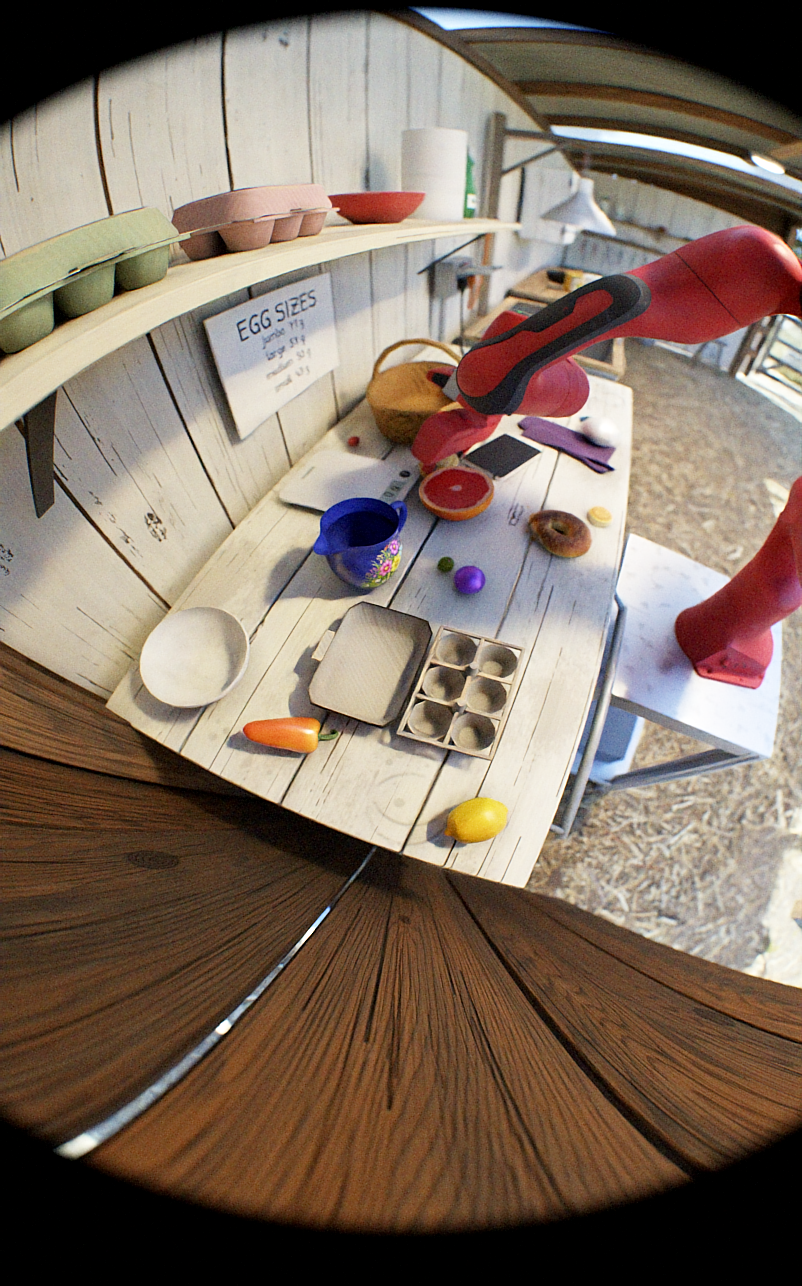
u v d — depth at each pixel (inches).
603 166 61.40
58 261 3.99
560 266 105.20
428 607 22.72
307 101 6.13
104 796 14.83
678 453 85.57
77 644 17.55
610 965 13.71
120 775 18.77
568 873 42.61
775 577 17.63
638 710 24.53
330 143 10.79
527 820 17.08
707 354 124.55
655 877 41.27
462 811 15.85
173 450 18.88
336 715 19.65
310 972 7.74
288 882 16.00
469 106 13.47
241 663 20.17
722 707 23.29
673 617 26.82
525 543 25.12
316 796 17.64
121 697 19.71
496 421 25.48
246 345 18.04
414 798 17.69
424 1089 3.35
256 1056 3.36
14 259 3.02
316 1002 6.16
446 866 16.07
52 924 4.33
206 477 22.36
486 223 17.87
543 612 22.61
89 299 5.73
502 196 36.00
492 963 12.28
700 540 70.42
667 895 39.68
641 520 72.24
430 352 39.92
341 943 10.72
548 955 14.69
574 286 61.98
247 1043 3.68
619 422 33.37
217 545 26.28
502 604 22.86
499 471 27.85
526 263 67.09
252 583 23.48
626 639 25.91
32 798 9.48
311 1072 3.33
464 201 19.83
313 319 21.55
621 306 10.26
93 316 5.63
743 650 21.83
